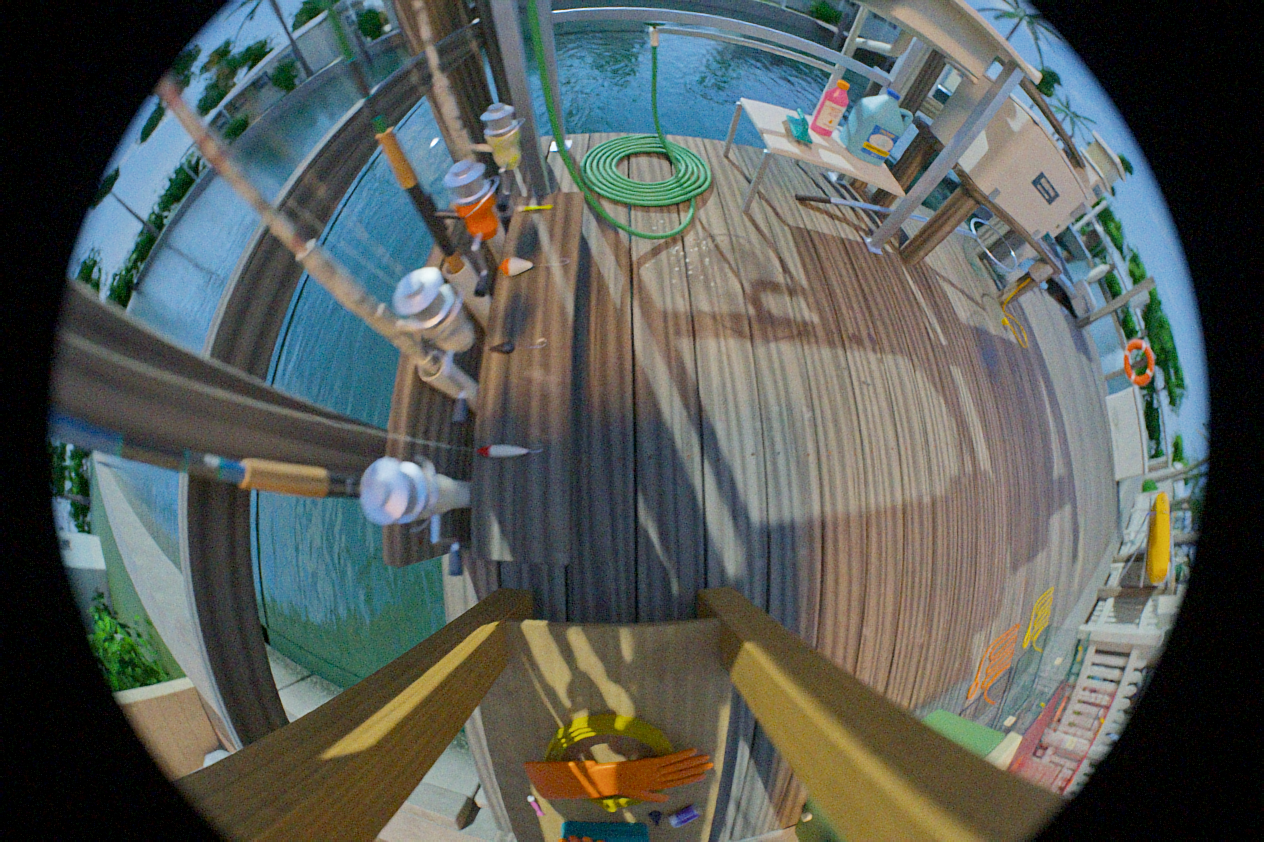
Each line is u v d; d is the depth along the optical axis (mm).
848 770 108
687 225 816
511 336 522
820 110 575
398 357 1319
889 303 808
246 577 159
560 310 534
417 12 110
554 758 358
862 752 111
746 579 632
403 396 372
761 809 457
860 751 113
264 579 1010
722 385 724
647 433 697
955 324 817
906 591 617
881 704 155
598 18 429
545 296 540
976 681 499
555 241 570
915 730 106
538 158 630
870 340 770
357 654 990
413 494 212
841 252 843
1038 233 397
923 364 766
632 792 319
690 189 831
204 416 102
